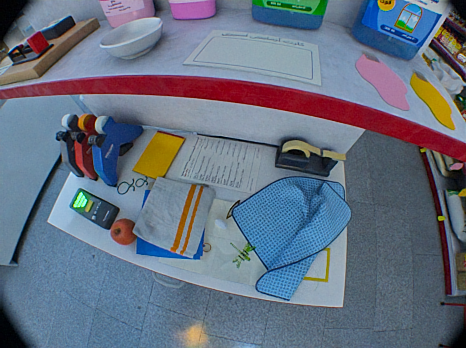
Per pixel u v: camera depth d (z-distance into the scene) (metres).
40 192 1.382
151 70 0.141
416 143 0.132
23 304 0.888
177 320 0.996
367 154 1.588
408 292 1.012
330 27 0.197
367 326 0.938
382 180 1.460
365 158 1.567
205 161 0.492
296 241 0.384
